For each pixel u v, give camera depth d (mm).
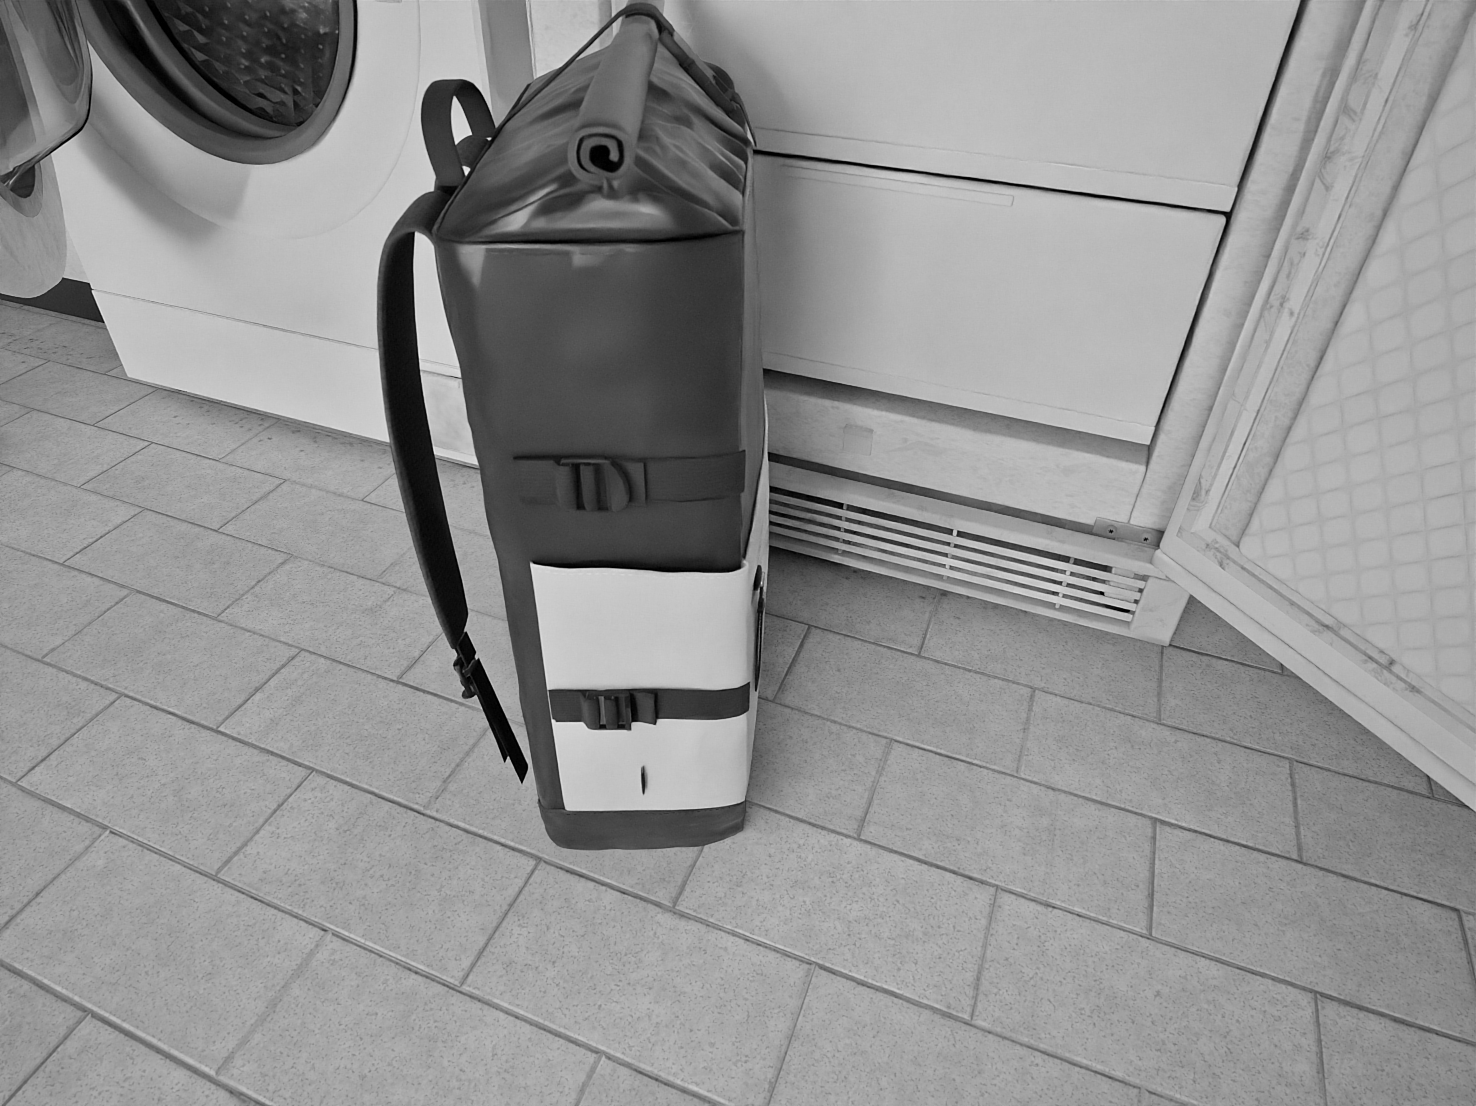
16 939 586
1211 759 716
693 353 394
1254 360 587
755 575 541
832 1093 523
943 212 689
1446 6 448
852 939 597
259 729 727
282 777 691
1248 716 752
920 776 701
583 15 690
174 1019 549
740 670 527
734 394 417
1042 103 623
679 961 584
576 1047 541
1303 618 604
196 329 1037
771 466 851
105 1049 534
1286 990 572
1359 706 595
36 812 662
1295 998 568
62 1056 530
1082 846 654
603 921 604
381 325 445
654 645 499
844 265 743
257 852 640
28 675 768
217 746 713
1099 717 749
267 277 947
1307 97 554
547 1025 551
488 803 676
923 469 809
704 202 363
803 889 625
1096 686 777
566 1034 547
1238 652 811
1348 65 499
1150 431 727
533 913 608
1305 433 560
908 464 812
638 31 427
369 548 910
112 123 914
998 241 687
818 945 593
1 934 588
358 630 818
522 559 468
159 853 638
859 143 683
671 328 384
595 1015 556
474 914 607
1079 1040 548
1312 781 700
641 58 378
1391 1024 555
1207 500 653
